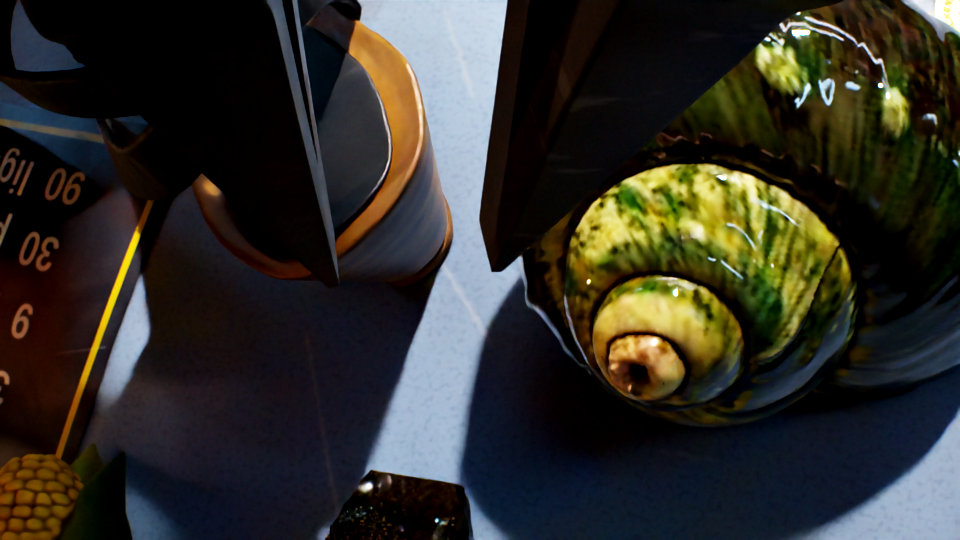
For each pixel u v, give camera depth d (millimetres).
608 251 178
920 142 170
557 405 246
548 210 125
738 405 187
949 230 175
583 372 210
